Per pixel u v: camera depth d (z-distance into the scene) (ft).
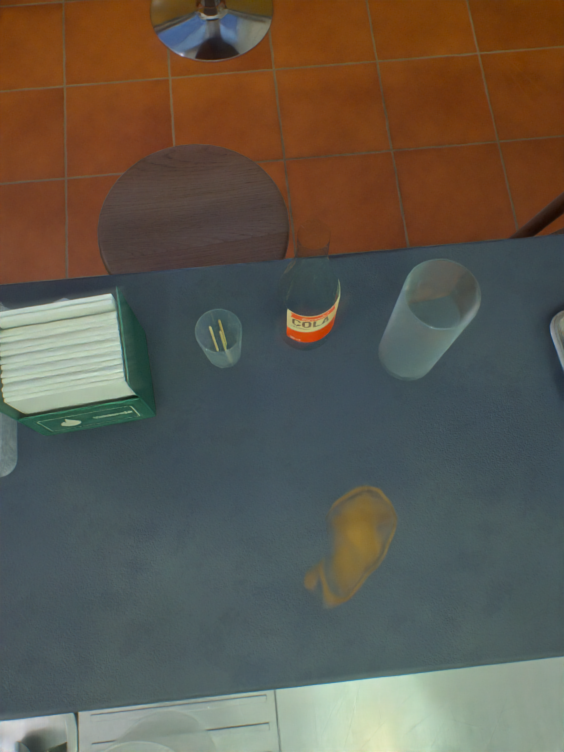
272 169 6.516
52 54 6.869
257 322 2.231
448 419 2.144
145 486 2.076
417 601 1.989
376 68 6.857
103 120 6.654
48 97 6.723
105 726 2.491
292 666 1.936
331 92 6.770
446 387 2.174
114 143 6.581
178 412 2.143
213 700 2.519
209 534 2.038
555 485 2.089
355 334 2.222
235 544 2.030
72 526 2.041
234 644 1.951
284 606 1.982
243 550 2.025
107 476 2.084
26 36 6.928
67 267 6.206
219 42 6.874
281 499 2.069
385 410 2.151
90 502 2.061
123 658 1.938
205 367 2.186
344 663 1.940
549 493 2.082
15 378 1.783
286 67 6.850
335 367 2.190
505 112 6.722
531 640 1.962
